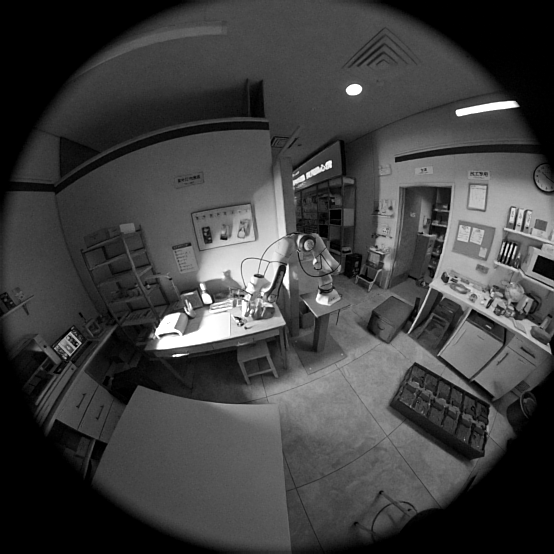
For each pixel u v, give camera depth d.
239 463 0.238
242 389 1.088
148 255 1.030
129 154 0.627
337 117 1.412
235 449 0.287
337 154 2.207
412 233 2.108
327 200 3.176
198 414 0.402
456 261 1.085
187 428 0.330
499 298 0.452
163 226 1.018
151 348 0.708
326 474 0.381
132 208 0.837
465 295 0.768
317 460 0.487
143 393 0.417
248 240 1.323
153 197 0.887
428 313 1.547
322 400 0.943
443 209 2.208
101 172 0.554
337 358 1.326
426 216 2.393
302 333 1.755
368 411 0.754
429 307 1.410
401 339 1.348
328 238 3.364
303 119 1.540
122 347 0.976
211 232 1.182
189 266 1.233
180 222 1.065
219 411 0.432
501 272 0.521
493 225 0.546
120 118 0.513
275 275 0.809
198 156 0.893
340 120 1.480
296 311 1.556
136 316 1.021
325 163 2.639
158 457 0.173
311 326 1.847
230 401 0.964
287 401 0.971
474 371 0.490
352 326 1.742
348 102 1.034
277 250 0.822
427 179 1.178
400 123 1.108
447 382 0.591
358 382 1.031
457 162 0.703
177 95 0.646
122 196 0.752
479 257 0.773
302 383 1.128
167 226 1.032
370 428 0.619
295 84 0.821
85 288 0.804
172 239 1.091
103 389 0.447
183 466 0.179
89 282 0.818
